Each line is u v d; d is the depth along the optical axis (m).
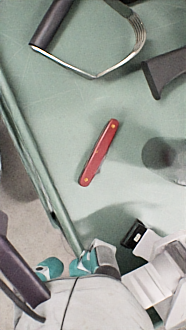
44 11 0.475
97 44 0.499
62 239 1.360
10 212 1.298
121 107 0.521
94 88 0.508
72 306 0.177
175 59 0.482
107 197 0.537
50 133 0.503
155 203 0.557
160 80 0.481
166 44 0.523
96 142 0.516
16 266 0.180
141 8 0.506
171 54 0.481
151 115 0.534
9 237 1.311
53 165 0.510
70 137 0.510
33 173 1.089
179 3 0.518
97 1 0.490
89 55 0.499
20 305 0.164
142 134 0.535
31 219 1.320
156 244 0.473
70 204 0.525
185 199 0.569
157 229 0.565
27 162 1.054
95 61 0.502
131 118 0.527
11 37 0.470
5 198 1.286
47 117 0.498
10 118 1.050
